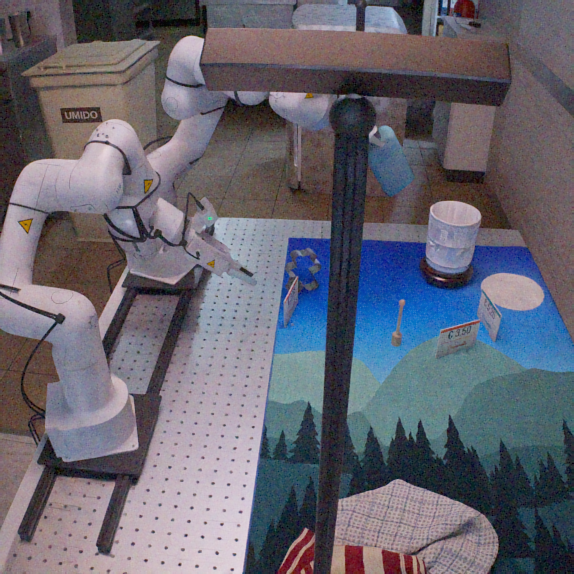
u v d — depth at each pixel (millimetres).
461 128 3338
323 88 320
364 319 1264
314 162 3263
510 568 781
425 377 1117
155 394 1055
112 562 795
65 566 784
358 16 1249
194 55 1011
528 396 1069
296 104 968
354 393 1084
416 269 1422
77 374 849
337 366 441
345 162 342
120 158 867
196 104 1090
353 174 351
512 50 2887
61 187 834
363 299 1323
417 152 3933
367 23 2885
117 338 1212
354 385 1101
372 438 996
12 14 2689
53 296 811
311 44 307
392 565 758
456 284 1341
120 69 2354
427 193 3419
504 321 1256
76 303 808
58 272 2741
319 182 3331
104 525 825
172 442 988
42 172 841
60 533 830
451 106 3270
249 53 309
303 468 945
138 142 911
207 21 4174
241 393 1087
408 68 299
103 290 2620
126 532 839
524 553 800
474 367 1138
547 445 969
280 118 4470
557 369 1126
